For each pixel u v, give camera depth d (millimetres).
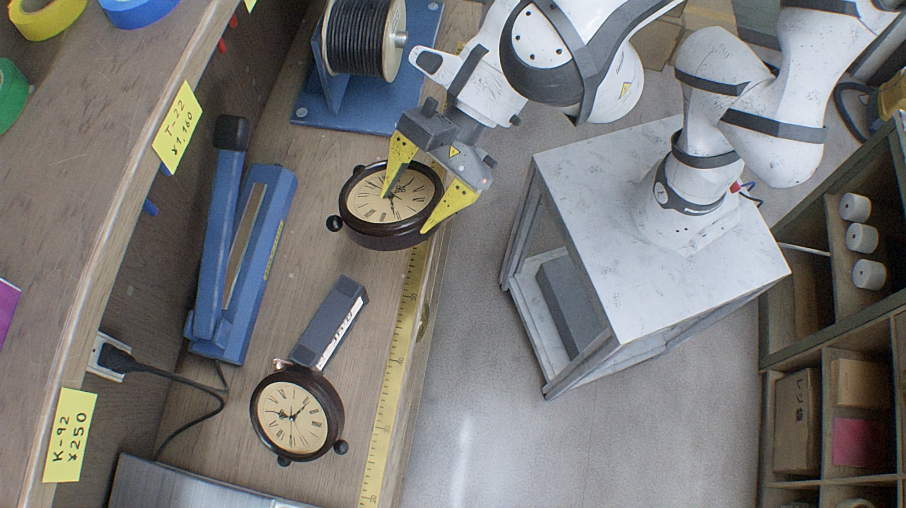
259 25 878
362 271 858
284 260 864
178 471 633
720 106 674
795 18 563
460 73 545
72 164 283
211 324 732
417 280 852
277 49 975
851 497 1108
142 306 684
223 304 781
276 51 972
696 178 796
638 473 1484
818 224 1533
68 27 328
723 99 667
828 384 1219
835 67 562
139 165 285
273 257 857
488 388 1580
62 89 305
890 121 1075
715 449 1505
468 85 548
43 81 308
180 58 313
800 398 1353
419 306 838
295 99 984
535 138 1903
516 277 1550
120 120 294
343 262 864
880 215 1338
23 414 228
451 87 553
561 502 1457
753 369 1596
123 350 592
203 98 752
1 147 289
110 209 271
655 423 1539
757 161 656
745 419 1537
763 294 1649
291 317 829
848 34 526
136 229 646
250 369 797
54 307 250
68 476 243
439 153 599
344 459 751
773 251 971
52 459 230
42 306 250
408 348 813
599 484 1475
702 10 1898
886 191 1294
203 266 730
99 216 270
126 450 671
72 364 247
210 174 820
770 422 1464
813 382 1330
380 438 762
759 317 1650
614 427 1536
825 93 590
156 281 712
